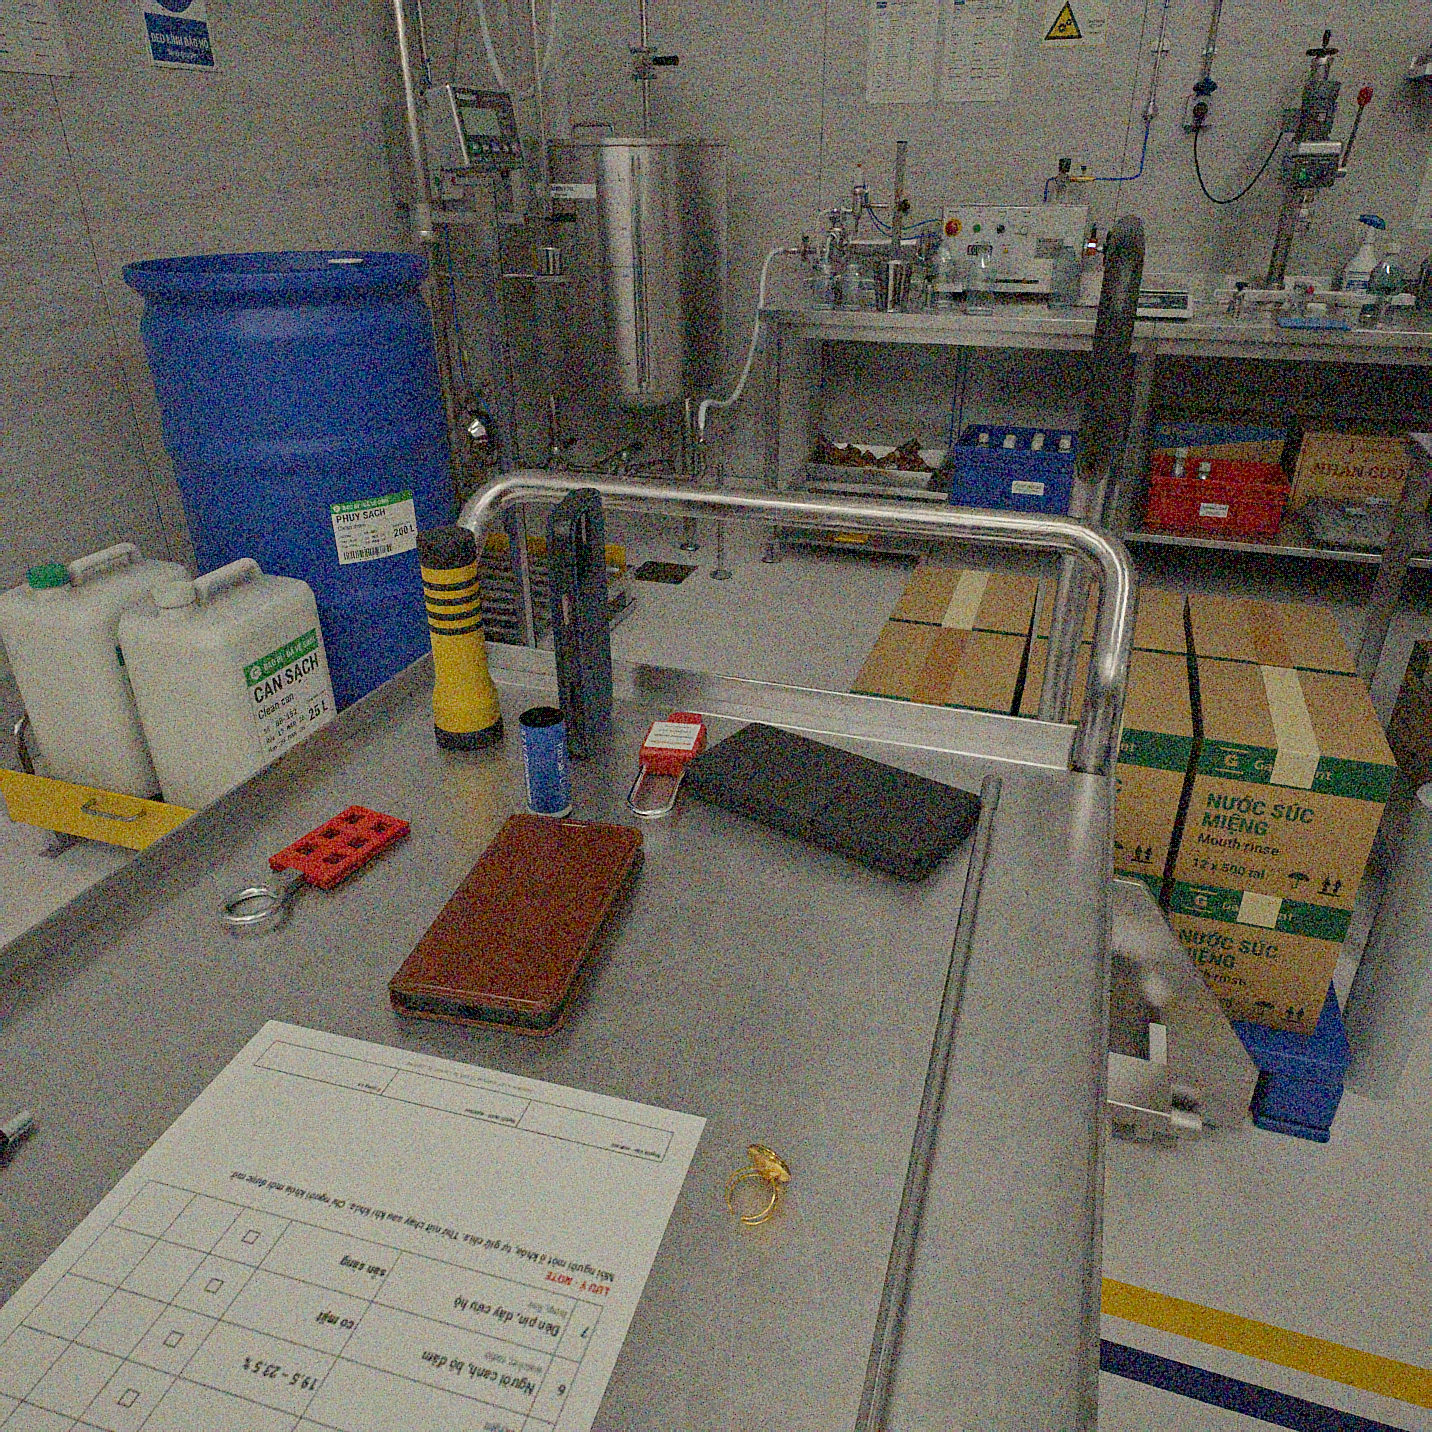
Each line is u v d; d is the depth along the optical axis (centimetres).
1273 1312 132.5
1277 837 142.3
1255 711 146.5
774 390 355.9
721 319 373.3
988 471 352.2
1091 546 69.3
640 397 364.6
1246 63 335.0
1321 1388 124.3
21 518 226.8
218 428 206.0
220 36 257.1
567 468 371.1
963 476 355.6
